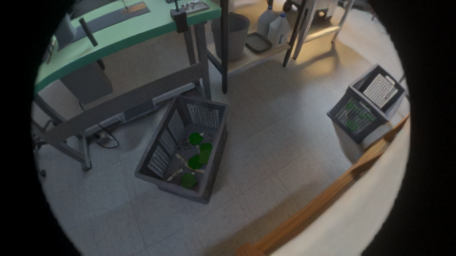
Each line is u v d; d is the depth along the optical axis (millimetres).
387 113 1086
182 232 913
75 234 874
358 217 182
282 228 712
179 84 1036
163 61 1707
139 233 907
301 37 1480
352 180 807
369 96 1360
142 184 1060
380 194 193
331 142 1185
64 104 1449
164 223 938
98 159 1153
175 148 1160
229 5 2389
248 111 1348
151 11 737
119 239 884
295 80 1522
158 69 1643
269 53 1359
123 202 999
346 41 1890
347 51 1776
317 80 1521
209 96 1282
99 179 1075
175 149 1159
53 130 778
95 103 1437
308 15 1297
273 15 1332
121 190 1038
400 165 211
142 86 907
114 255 834
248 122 1293
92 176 1085
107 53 620
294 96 1421
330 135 1216
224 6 844
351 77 1545
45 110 867
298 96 1420
